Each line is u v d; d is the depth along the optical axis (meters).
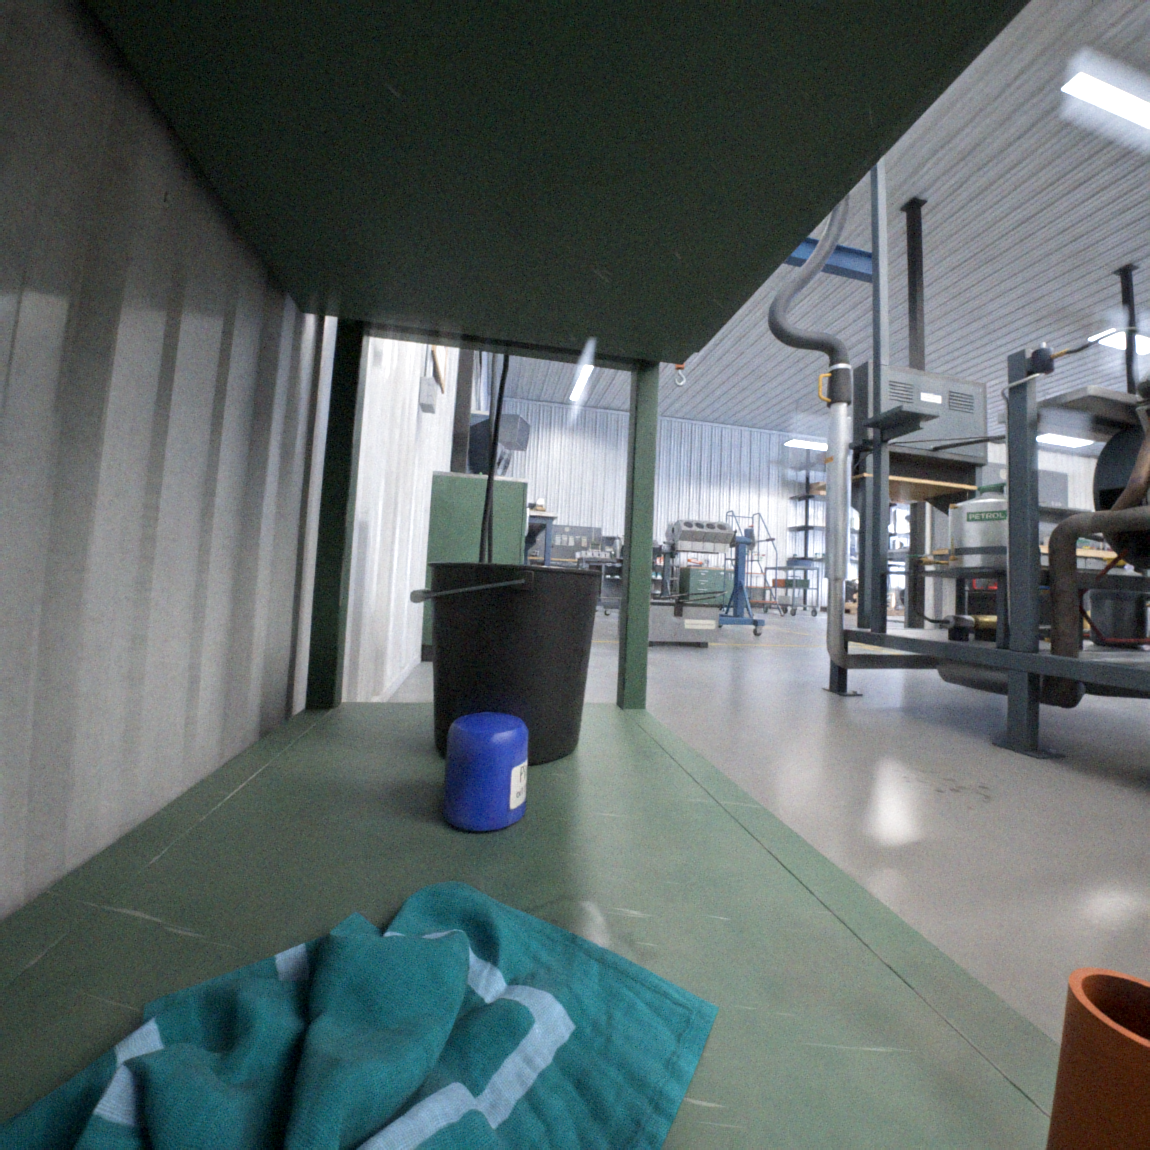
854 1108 0.186
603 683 1.877
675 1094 0.190
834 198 0.408
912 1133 0.176
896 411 1.564
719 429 11.386
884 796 0.913
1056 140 3.827
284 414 0.673
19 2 0.251
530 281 0.530
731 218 0.422
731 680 2.062
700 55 0.288
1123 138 3.712
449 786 0.410
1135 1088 0.062
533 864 0.357
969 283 5.780
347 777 0.490
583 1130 0.175
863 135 0.333
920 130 3.870
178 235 0.421
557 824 0.419
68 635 0.319
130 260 0.343
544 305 0.576
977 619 1.545
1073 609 1.166
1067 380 8.087
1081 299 5.879
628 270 0.503
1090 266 5.284
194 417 0.469
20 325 0.282
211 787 0.446
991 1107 0.185
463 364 3.102
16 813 0.296
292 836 0.373
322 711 0.718
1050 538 1.197
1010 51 3.186
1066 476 4.780
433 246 0.478
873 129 0.328
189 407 0.460
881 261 1.776
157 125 0.354
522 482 2.260
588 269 0.504
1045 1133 0.173
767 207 0.407
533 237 0.460
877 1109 0.186
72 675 0.320
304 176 0.393
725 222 0.427
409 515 1.644
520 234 0.456
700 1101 0.189
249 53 0.293
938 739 1.301
